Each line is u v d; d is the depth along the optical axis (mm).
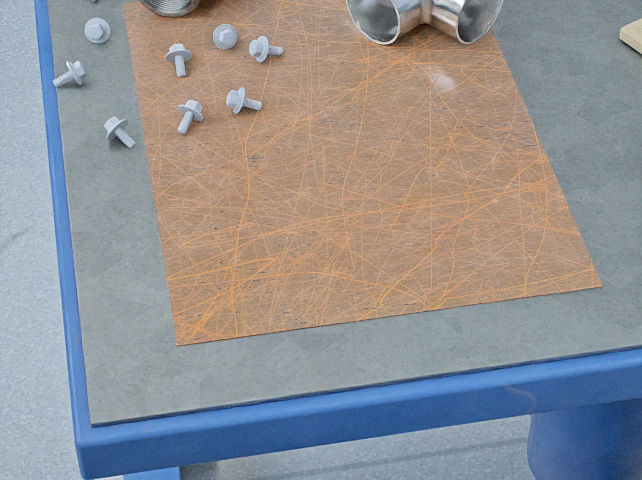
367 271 944
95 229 972
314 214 979
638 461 1316
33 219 1881
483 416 906
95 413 869
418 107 1052
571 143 1026
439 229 969
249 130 1036
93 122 1044
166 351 900
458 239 963
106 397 877
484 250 956
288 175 1005
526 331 910
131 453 872
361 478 1607
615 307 923
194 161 1015
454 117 1044
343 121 1042
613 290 932
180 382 884
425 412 894
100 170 1010
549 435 1317
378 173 1006
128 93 1065
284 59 1090
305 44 1101
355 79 1073
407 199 988
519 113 1047
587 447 1294
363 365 892
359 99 1058
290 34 1110
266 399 876
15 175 1937
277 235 966
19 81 2067
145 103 1057
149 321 917
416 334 909
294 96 1061
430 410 893
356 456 1627
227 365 893
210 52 1096
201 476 1610
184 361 895
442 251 955
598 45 1100
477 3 1114
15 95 2046
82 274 944
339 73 1078
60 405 1677
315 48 1098
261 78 1075
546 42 1102
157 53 1095
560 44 1101
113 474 882
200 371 890
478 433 1647
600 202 986
